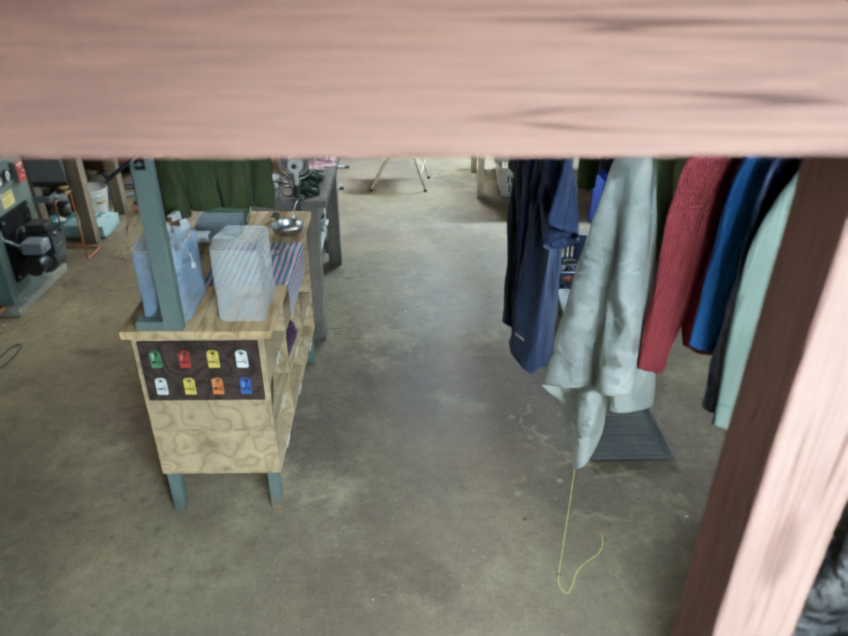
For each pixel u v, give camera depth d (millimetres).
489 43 450
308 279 3565
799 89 468
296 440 3215
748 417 705
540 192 1520
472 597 2469
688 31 448
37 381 3629
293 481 2980
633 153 488
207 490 2933
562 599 2462
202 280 2626
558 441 3210
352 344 3947
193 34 445
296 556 2628
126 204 5712
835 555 1352
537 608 2430
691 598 853
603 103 470
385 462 3085
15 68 454
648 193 1717
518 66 458
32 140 477
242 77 459
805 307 602
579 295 1974
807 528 708
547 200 1511
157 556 2629
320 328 3943
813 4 442
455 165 6857
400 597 2469
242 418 2602
